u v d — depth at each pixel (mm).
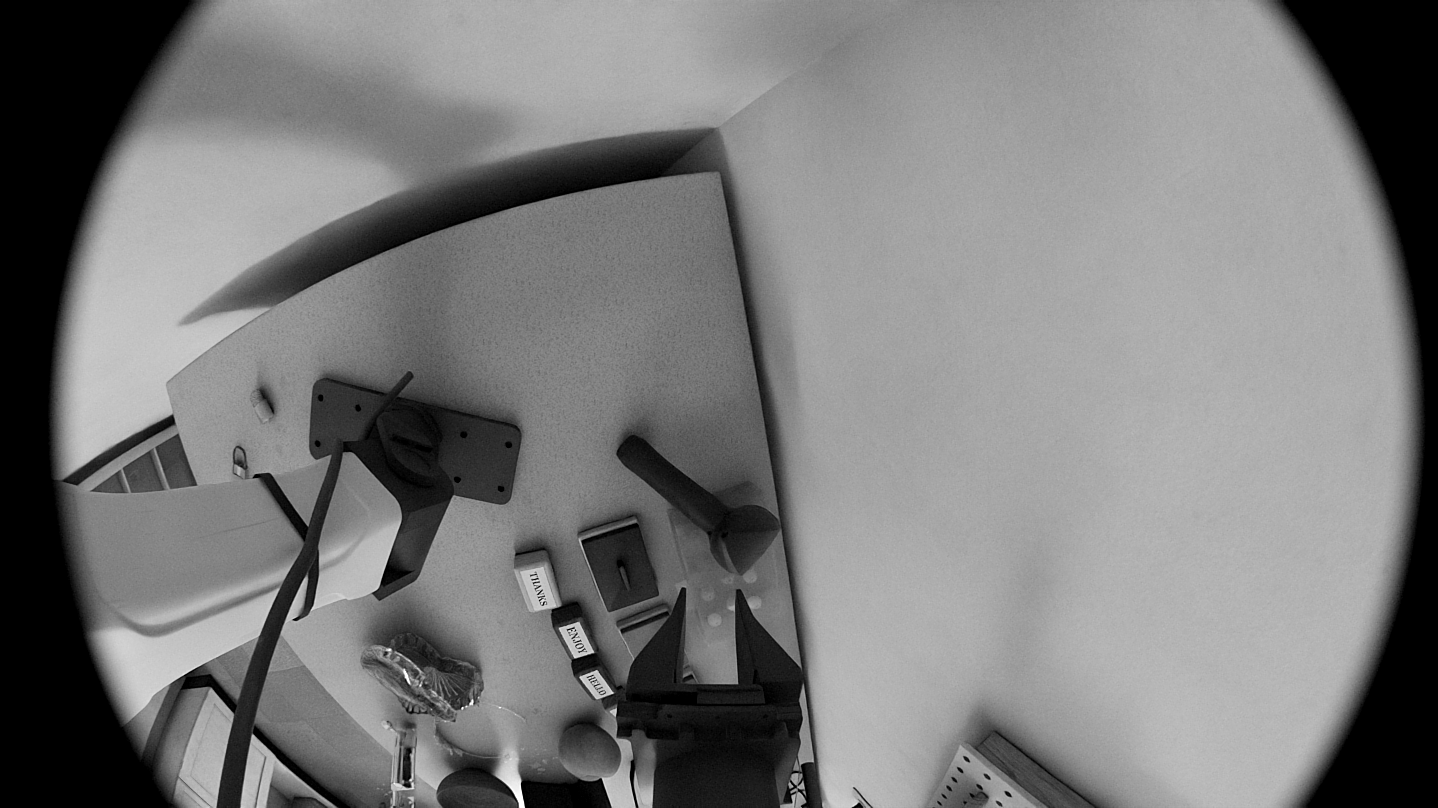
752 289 410
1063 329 155
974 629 258
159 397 234
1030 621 208
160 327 116
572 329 337
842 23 167
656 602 440
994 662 242
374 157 172
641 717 151
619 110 262
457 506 325
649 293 358
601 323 347
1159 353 113
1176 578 115
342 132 124
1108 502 151
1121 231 112
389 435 200
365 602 293
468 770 361
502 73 153
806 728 654
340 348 247
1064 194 130
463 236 276
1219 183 63
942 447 252
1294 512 56
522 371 327
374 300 253
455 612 341
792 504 481
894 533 323
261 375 208
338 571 128
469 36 109
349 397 252
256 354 201
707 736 152
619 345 359
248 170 88
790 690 174
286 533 100
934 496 270
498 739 392
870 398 305
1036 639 204
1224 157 56
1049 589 192
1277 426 64
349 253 330
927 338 237
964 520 249
